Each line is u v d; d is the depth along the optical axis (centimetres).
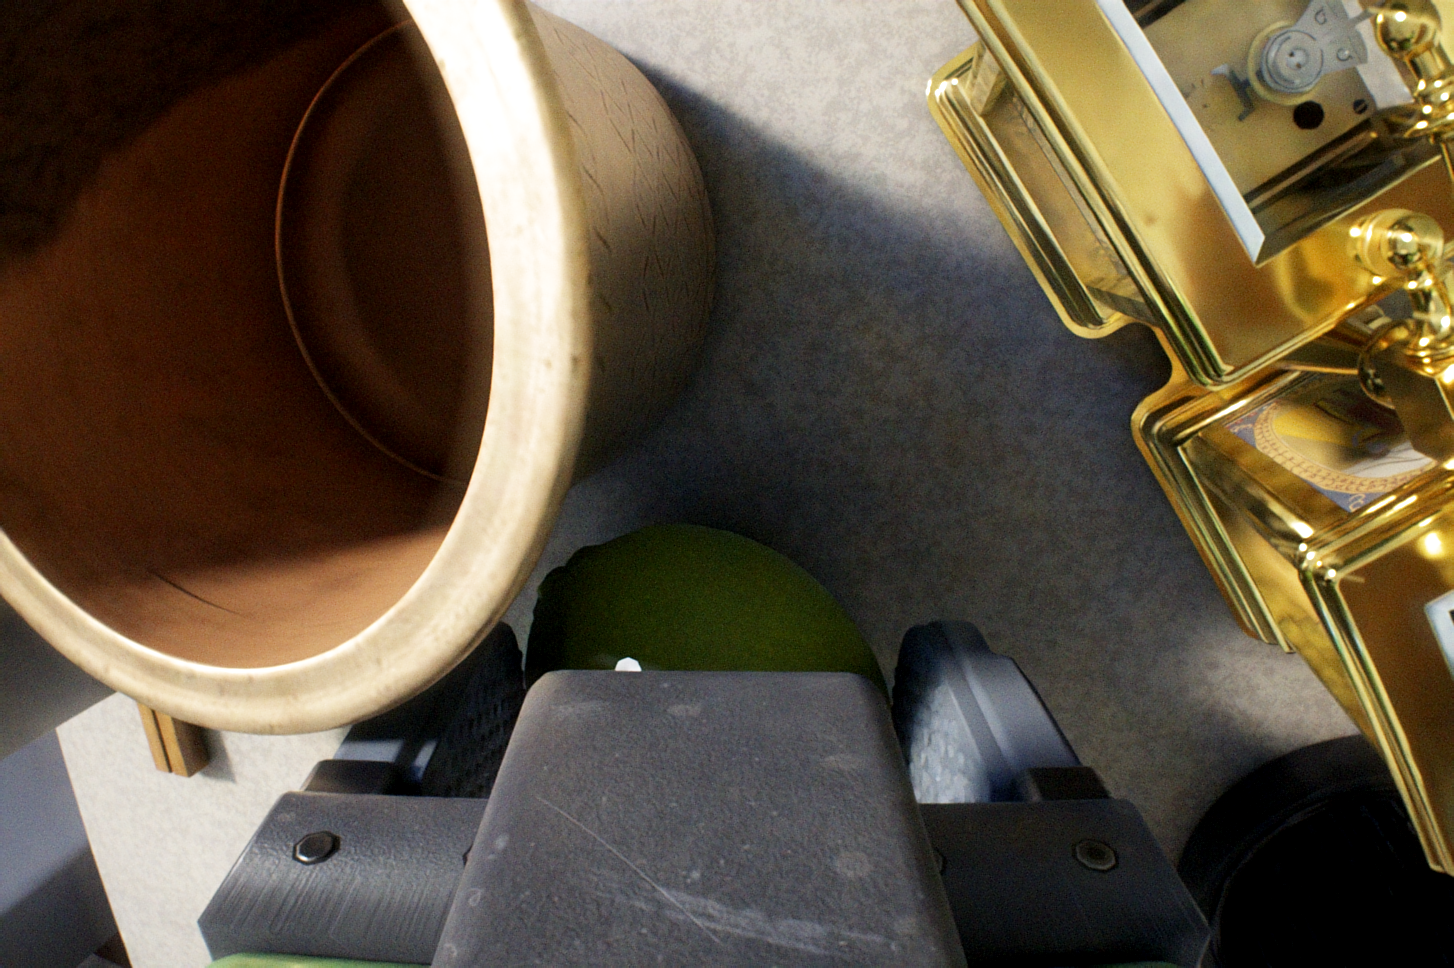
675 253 13.3
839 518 17.4
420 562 13.1
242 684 10.1
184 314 14.9
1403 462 8.9
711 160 15.9
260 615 11.7
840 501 17.3
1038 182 12.8
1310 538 8.6
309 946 7.1
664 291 12.9
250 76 14.0
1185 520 15.1
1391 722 8.1
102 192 12.7
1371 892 15.1
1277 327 7.4
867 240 15.7
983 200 15.0
